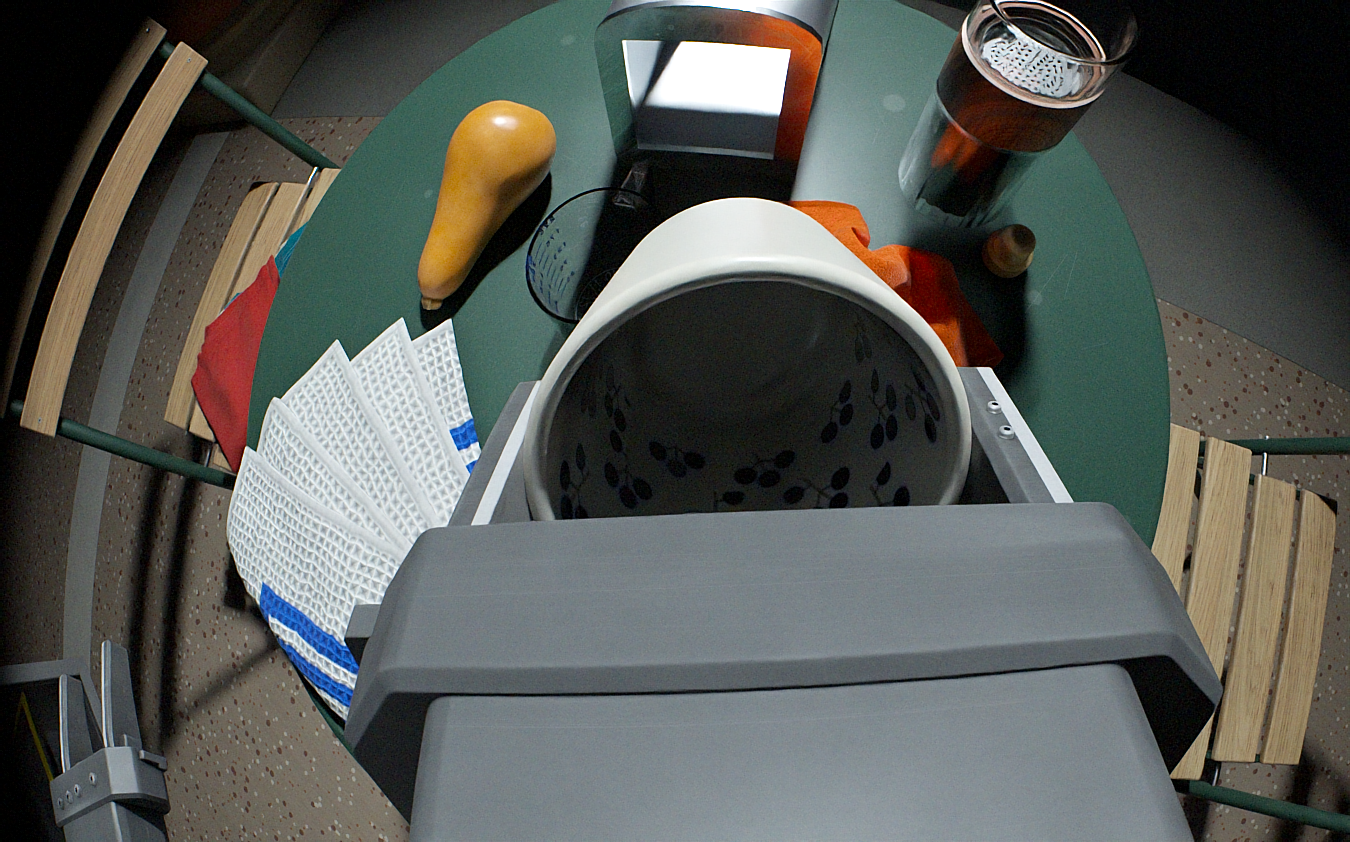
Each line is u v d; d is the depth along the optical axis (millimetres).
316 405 314
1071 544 95
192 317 804
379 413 327
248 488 300
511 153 309
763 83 396
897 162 419
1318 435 1361
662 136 380
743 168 386
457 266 329
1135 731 79
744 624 79
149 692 754
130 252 707
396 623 70
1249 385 1322
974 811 70
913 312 118
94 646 688
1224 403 1305
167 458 443
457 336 352
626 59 275
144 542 766
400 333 336
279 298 314
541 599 77
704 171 390
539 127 317
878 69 418
